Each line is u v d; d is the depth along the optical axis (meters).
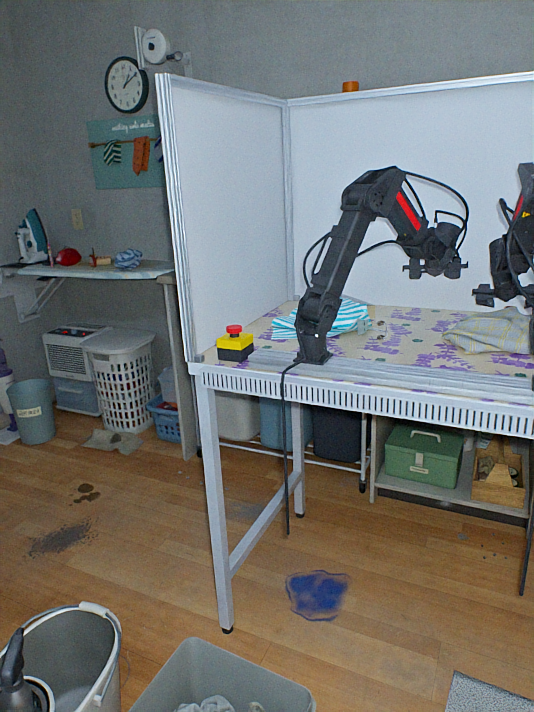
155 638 1.579
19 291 2.987
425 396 1.035
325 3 2.073
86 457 2.617
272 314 1.655
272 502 1.831
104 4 2.484
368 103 1.512
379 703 1.354
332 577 1.775
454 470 2.008
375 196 1.104
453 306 1.593
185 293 1.219
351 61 2.101
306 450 2.572
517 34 1.842
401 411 1.043
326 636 1.554
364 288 1.698
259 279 1.597
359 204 1.105
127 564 1.884
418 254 1.288
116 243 2.925
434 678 1.412
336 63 2.128
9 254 2.907
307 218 1.706
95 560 1.913
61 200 2.995
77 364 2.923
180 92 1.145
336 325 1.435
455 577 1.746
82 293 3.164
